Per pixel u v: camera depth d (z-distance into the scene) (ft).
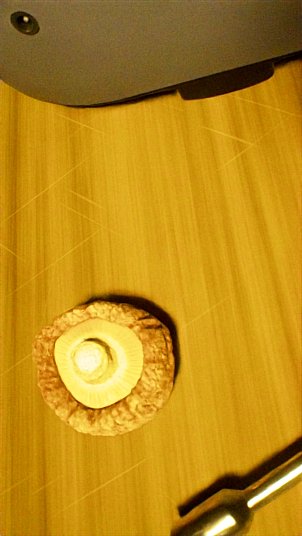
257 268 0.614
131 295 0.675
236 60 0.623
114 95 0.695
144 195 0.723
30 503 0.632
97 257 0.720
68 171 0.801
